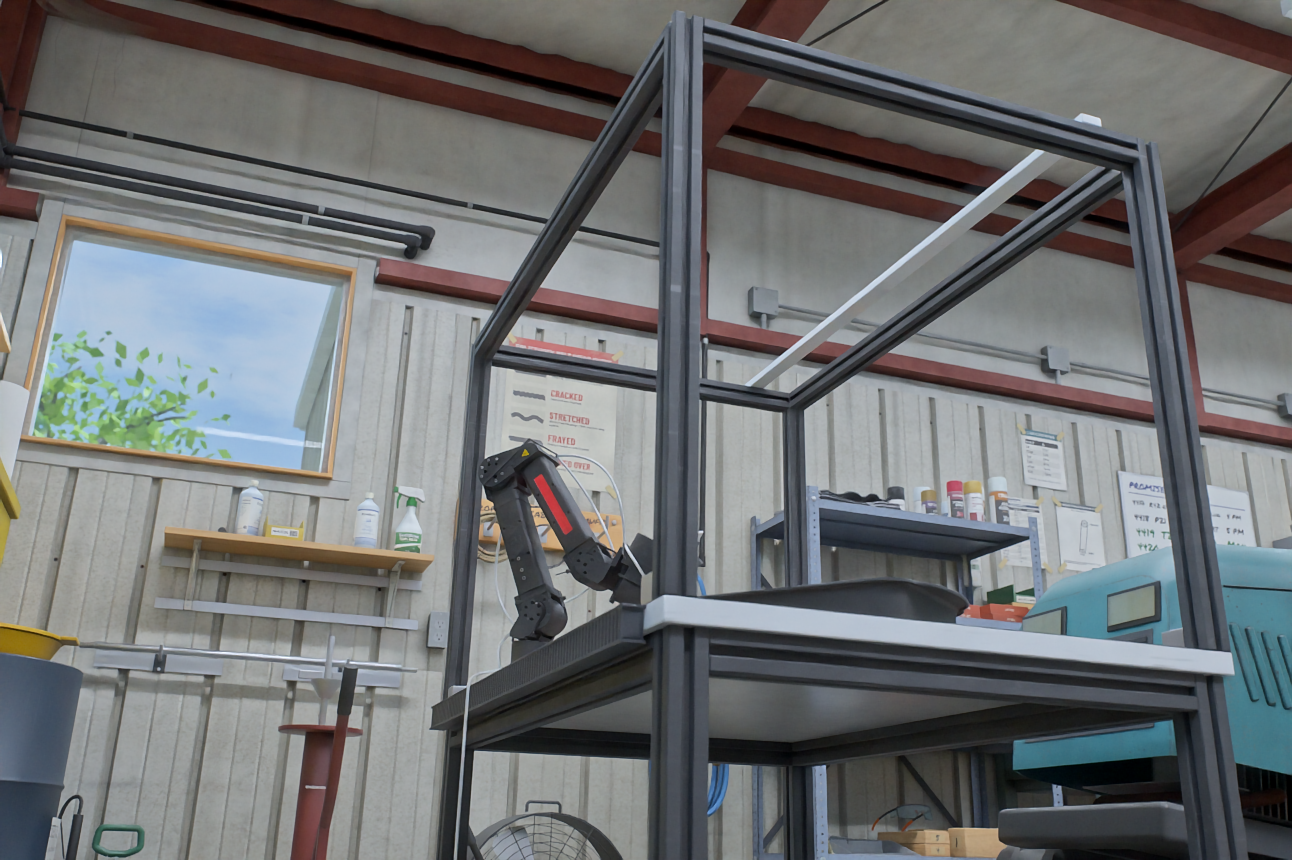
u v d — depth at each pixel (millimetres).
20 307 3565
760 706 1957
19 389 2487
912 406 4660
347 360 3881
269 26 4184
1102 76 4507
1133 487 4921
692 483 1348
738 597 1586
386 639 3649
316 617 3590
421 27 4318
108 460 3518
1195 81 4532
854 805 4035
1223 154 4987
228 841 3318
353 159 4131
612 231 4421
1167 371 1679
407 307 4043
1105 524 4823
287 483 3685
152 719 3348
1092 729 1741
